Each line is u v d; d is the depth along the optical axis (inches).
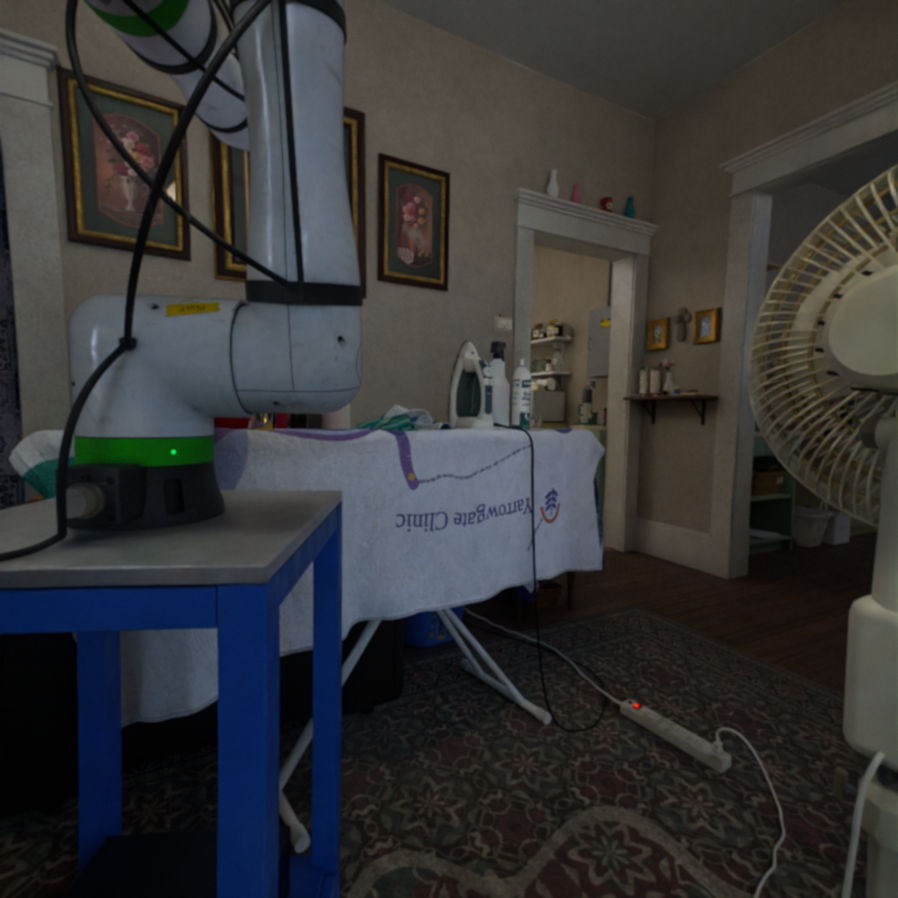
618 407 137.61
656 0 95.24
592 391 152.15
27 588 15.79
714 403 118.75
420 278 102.45
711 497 119.95
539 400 165.03
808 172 102.63
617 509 138.77
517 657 76.14
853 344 19.35
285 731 58.15
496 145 110.04
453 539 49.38
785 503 143.90
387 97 97.78
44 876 41.02
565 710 62.90
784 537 142.03
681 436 126.54
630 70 113.32
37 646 43.61
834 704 66.28
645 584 111.20
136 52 24.84
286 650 40.74
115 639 30.88
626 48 106.85
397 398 103.25
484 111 108.03
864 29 93.98
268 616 16.26
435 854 42.54
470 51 105.46
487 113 108.41
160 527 20.81
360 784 50.12
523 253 114.60
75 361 20.50
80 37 75.70
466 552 50.53
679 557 127.05
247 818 16.50
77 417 17.36
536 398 164.38
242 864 16.60
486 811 47.02
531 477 54.77
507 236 113.13
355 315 22.02
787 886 40.90
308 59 18.60
